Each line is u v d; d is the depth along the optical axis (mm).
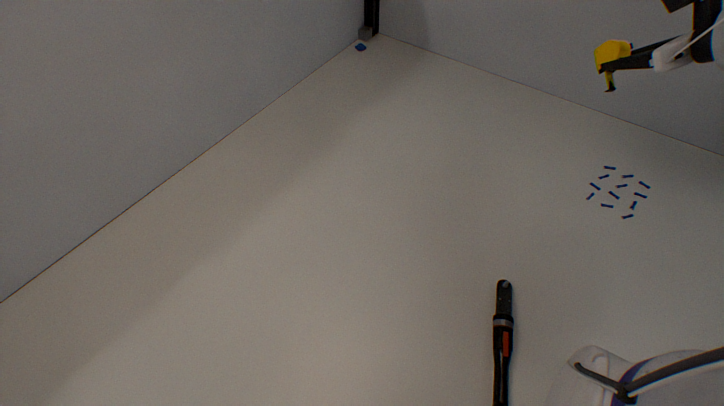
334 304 753
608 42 672
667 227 848
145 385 668
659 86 963
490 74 1217
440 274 789
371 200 912
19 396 661
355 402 645
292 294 768
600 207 886
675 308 734
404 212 888
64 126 712
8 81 612
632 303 742
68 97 694
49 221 773
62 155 733
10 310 759
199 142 995
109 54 716
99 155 793
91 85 716
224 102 1000
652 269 786
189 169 987
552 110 1103
